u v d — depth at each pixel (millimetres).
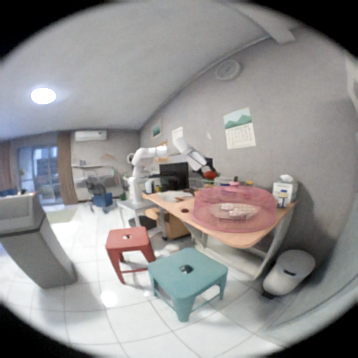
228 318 279
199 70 953
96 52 438
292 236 587
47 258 407
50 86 662
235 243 282
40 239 411
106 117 2144
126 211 2280
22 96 516
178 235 1285
